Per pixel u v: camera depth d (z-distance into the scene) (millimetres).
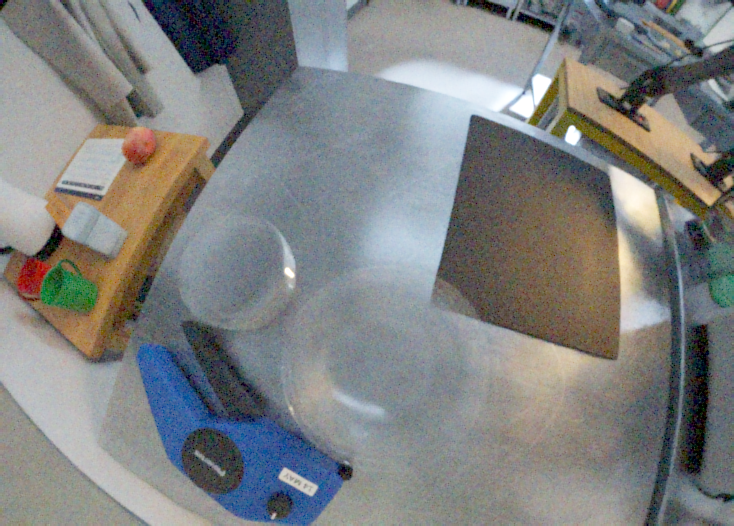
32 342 318
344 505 222
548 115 1264
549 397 260
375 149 361
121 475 201
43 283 343
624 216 348
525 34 2240
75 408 254
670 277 326
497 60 1939
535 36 2253
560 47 2225
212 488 185
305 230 318
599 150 1358
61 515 142
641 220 349
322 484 197
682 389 247
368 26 2046
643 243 334
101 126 609
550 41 1303
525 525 210
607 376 267
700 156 502
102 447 217
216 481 188
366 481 231
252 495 189
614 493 214
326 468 207
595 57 858
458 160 360
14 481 142
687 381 250
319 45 1109
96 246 407
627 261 321
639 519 197
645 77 400
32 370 253
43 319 433
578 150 389
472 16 2288
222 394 228
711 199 441
